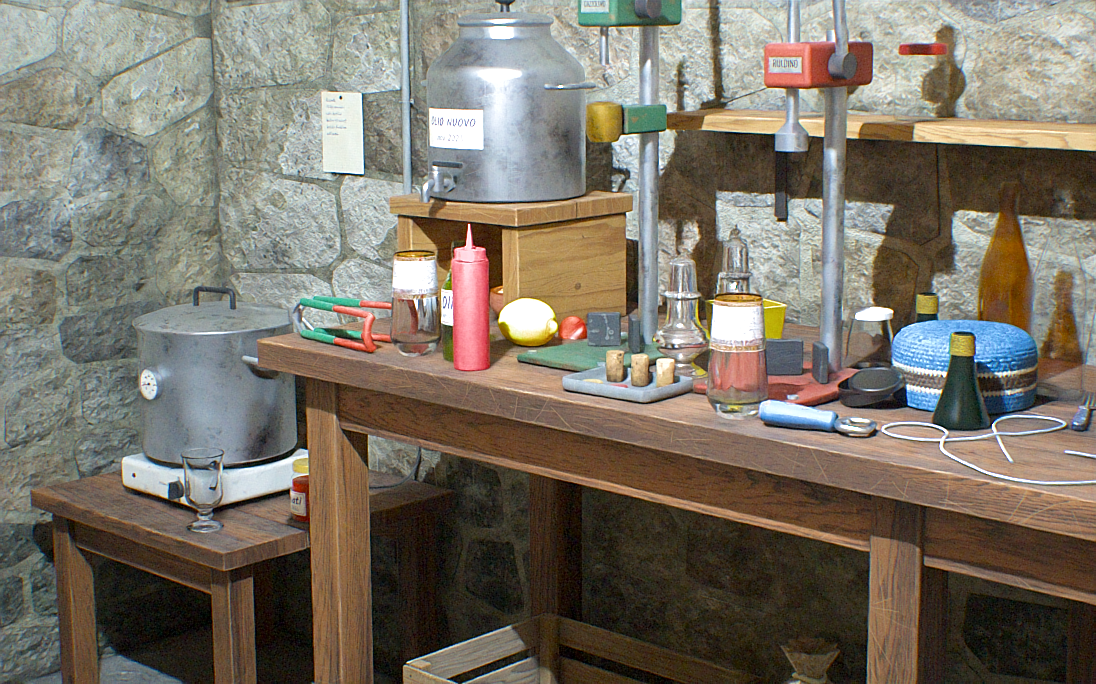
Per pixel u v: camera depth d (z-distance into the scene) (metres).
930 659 2.179
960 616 2.842
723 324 2.267
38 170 3.695
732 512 2.333
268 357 2.866
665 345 2.535
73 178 3.757
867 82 2.439
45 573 3.818
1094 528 1.917
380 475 3.716
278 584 4.063
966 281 2.751
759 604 3.118
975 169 2.715
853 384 2.346
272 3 3.807
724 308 2.264
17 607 3.778
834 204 2.477
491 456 2.630
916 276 2.814
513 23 2.890
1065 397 2.410
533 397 2.470
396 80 3.570
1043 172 2.639
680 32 3.066
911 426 2.257
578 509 3.300
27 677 3.814
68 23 3.706
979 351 2.296
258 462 3.522
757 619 3.119
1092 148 2.406
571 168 2.931
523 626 3.082
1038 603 2.744
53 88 3.695
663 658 2.954
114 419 3.898
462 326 2.606
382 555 3.792
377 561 3.809
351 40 3.646
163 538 3.320
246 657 3.298
